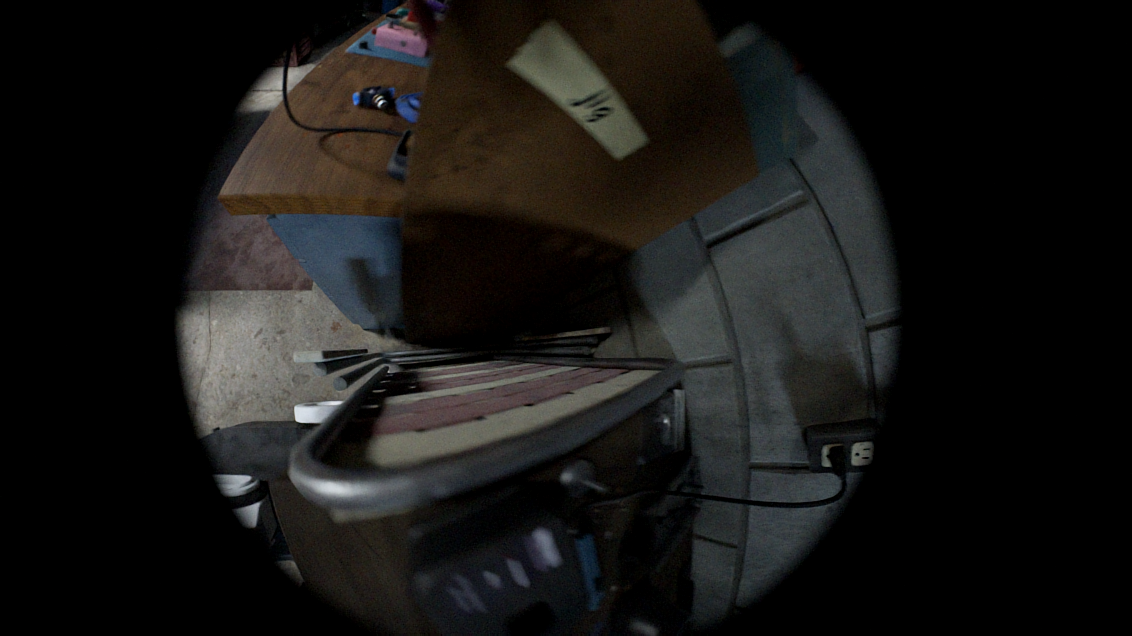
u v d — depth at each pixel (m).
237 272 0.431
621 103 0.132
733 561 0.198
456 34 0.070
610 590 0.157
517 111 0.133
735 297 0.283
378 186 0.193
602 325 0.537
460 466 0.095
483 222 0.260
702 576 0.233
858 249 0.120
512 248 0.336
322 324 0.628
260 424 0.345
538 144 0.167
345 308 0.482
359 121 0.189
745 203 0.251
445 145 0.147
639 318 0.447
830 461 0.114
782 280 0.218
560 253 0.383
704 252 0.328
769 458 0.211
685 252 0.354
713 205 0.298
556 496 0.170
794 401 0.196
